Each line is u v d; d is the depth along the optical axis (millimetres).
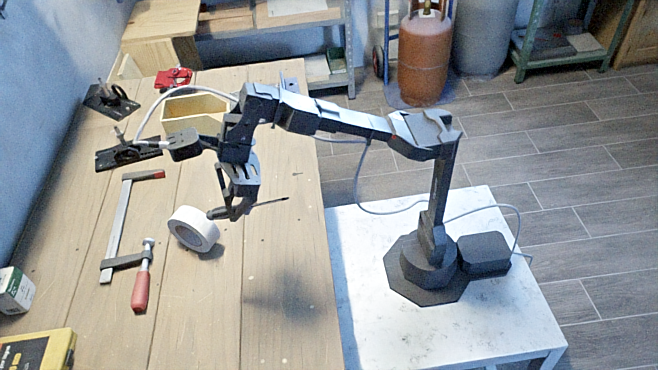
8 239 1076
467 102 2584
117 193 1148
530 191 2102
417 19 2283
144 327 890
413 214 1243
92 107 1403
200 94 1288
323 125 724
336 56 2744
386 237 1197
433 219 966
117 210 1092
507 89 2639
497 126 2426
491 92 2631
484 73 2649
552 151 2269
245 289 931
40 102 1273
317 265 958
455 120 2484
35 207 1181
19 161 1148
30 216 1160
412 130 800
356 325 1036
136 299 901
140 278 937
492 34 2459
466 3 2414
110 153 1241
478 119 2476
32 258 1027
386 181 2211
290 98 697
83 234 1064
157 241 1033
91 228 1075
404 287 1083
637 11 2446
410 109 2579
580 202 2037
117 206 1101
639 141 2271
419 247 1069
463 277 1090
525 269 1102
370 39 2798
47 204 1140
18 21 1227
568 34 2768
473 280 1089
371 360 979
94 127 1343
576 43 2683
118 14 1914
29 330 904
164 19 1973
